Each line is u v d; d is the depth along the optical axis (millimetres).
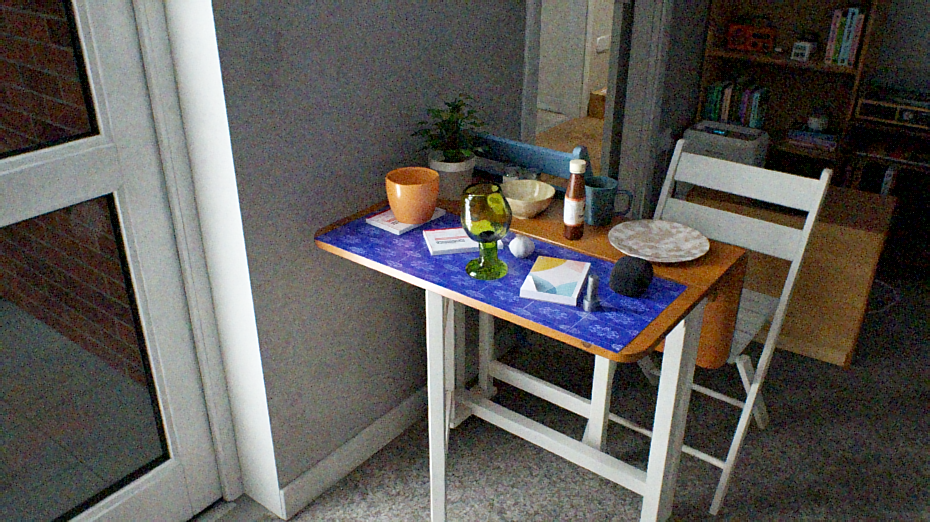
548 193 1809
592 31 4941
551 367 2542
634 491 2033
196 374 1815
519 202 1729
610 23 5102
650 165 3172
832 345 2516
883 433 2245
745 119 3340
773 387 2445
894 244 3092
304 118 1636
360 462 2119
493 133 2218
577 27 4882
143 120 1531
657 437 1766
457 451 2172
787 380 2479
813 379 2484
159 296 1674
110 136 1494
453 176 1841
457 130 1834
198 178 1618
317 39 1605
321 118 1675
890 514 1961
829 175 1899
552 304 1430
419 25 1842
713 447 2189
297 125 1626
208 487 1947
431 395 1639
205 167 1587
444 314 1581
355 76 1721
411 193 1673
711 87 3353
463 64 2018
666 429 1742
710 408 2349
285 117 1594
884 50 3140
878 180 3301
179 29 1472
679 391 1711
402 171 1762
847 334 2476
